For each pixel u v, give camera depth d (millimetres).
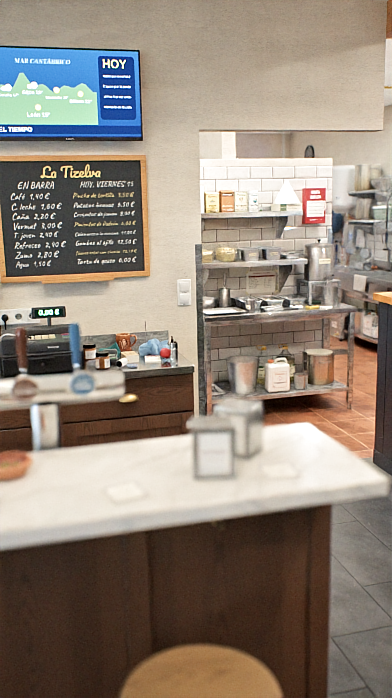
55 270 3800
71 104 3593
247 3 3791
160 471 1618
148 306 3991
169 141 3833
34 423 1796
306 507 1674
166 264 3969
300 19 3884
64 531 1368
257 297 5775
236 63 3841
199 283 4040
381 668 2543
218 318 5257
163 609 1746
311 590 1836
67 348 3407
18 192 3669
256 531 1770
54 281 3760
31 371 3331
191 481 1554
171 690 1389
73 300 3874
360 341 8534
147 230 3876
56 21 3563
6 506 1447
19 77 3504
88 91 3602
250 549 1776
